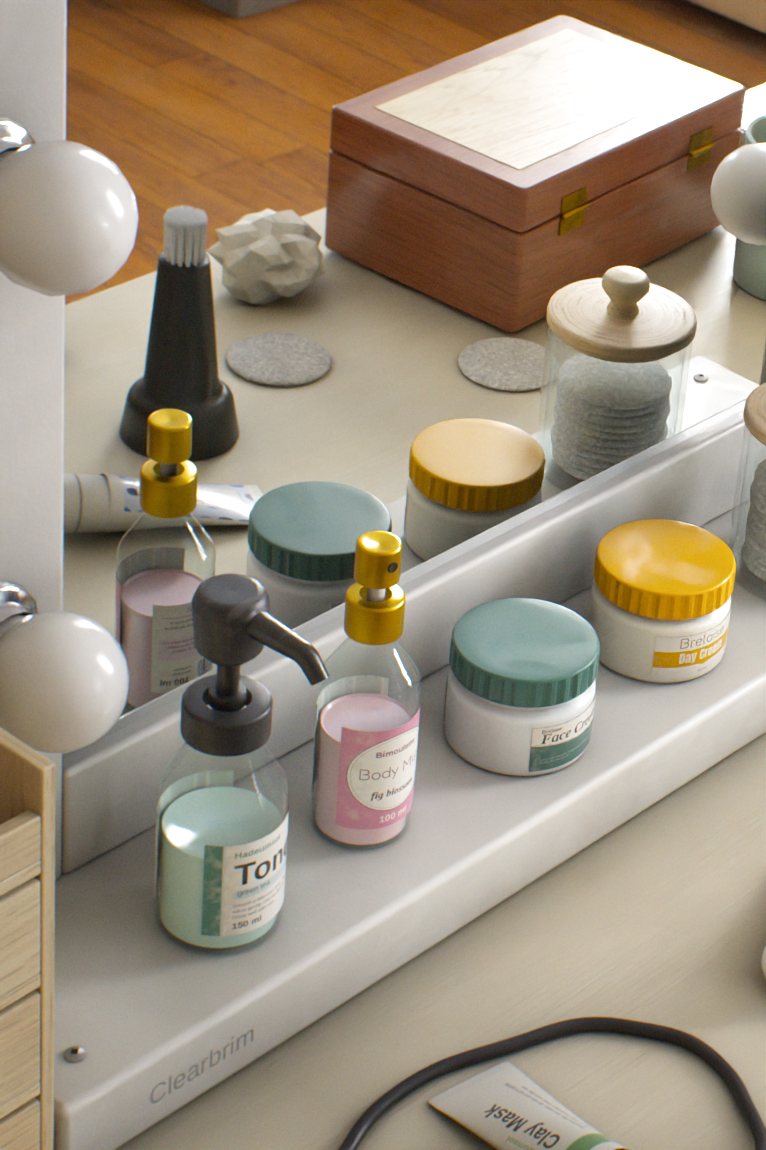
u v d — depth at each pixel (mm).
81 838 1136
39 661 1006
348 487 1194
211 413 1109
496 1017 1152
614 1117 1113
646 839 1260
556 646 1226
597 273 1273
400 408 1200
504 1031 1146
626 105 1240
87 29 982
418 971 1170
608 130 1237
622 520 1353
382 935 1147
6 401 1010
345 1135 1088
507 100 1175
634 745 1256
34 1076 1006
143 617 1125
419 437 1218
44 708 1005
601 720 1269
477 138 1170
